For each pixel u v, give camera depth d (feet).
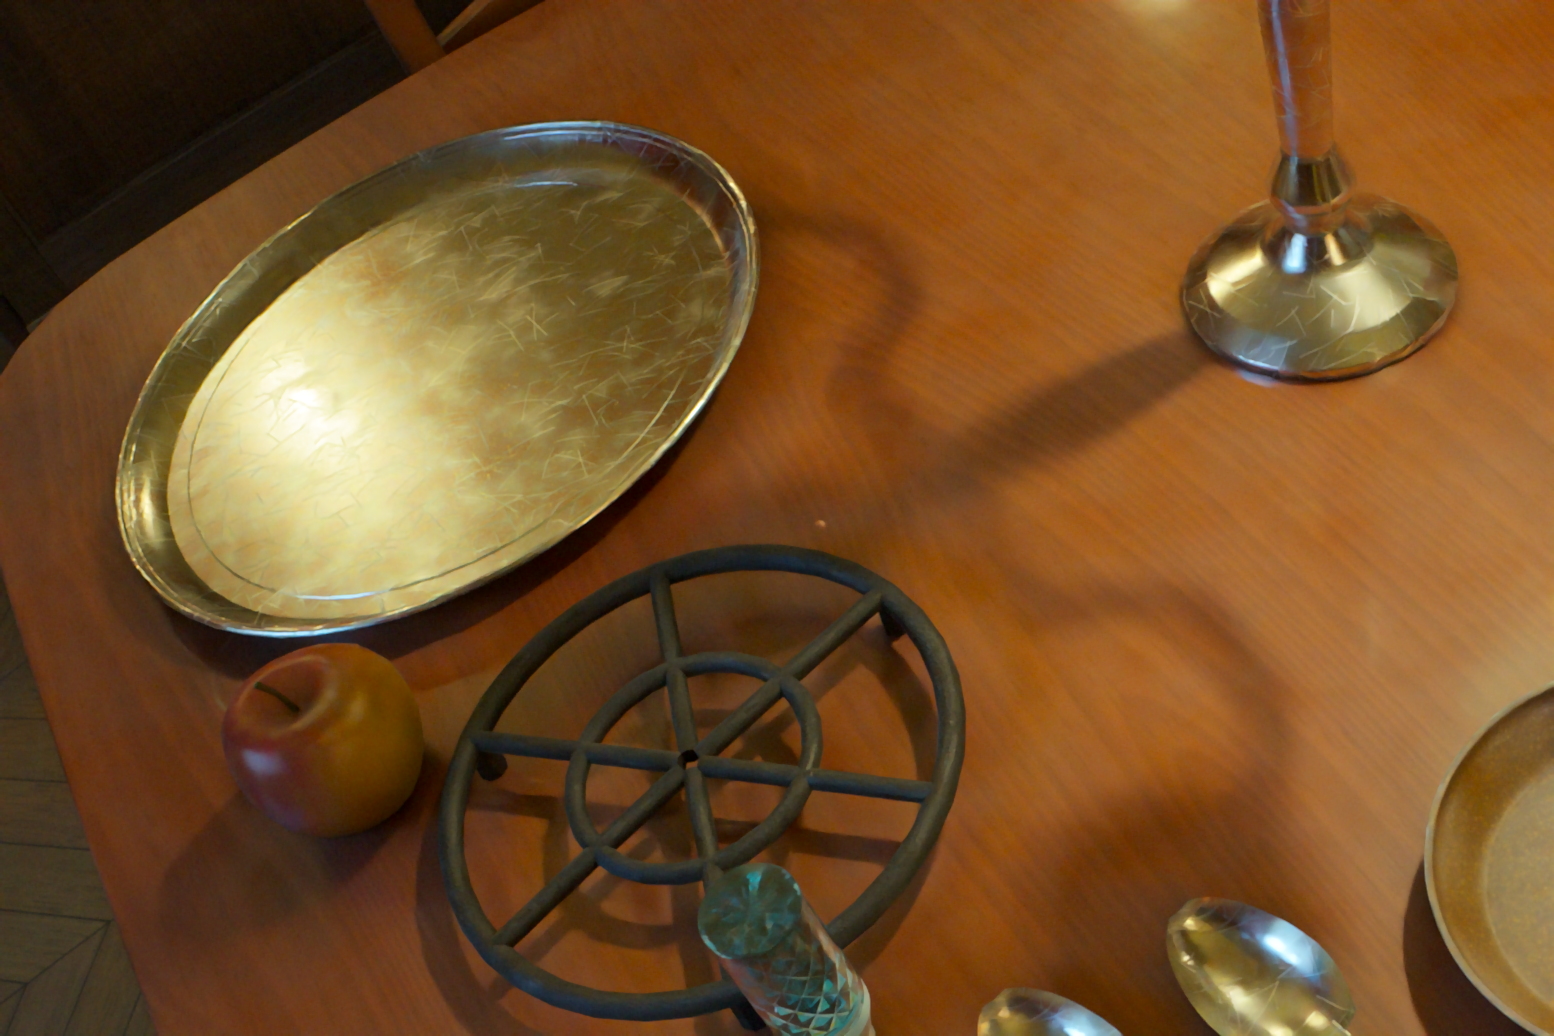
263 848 2.168
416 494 2.392
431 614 2.302
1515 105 2.521
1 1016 5.095
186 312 2.675
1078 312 2.408
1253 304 2.301
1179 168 2.522
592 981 2.032
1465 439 2.243
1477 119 2.513
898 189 2.567
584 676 2.224
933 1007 1.974
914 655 2.180
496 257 2.601
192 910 2.141
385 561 2.343
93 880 5.274
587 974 2.036
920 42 2.730
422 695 2.243
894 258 2.498
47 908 5.251
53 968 5.147
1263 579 2.176
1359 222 2.292
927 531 2.263
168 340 2.649
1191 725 2.096
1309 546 2.192
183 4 5.472
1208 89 2.598
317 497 2.417
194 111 5.802
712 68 2.767
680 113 2.721
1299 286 2.282
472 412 2.450
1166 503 2.243
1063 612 2.185
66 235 5.812
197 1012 2.074
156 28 5.473
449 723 2.217
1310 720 2.083
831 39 2.763
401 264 2.627
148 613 2.378
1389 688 2.092
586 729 2.091
